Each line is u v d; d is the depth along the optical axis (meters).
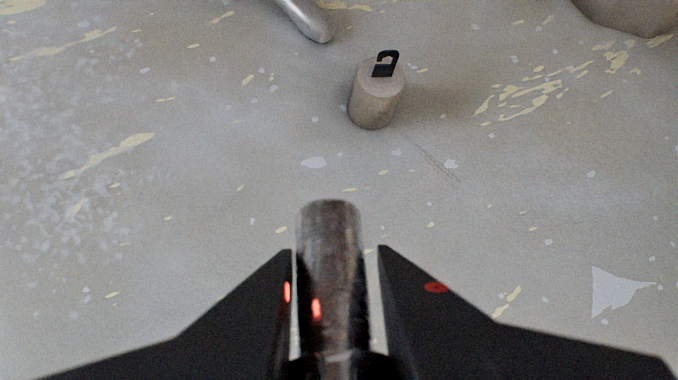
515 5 0.382
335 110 0.327
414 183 0.315
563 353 0.074
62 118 0.299
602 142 0.347
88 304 0.263
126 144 0.298
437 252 0.300
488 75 0.354
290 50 0.339
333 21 0.353
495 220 0.314
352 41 0.349
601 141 0.347
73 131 0.297
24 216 0.275
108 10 0.331
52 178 0.285
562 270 0.307
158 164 0.296
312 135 0.318
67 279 0.266
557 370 0.070
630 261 0.316
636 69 0.376
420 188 0.315
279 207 0.297
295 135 0.316
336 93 0.332
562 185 0.330
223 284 0.276
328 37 0.335
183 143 0.304
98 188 0.286
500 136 0.337
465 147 0.330
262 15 0.346
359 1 0.363
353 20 0.356
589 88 0.363
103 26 0.326
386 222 0.303
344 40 0.348
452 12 0.371
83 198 0.283
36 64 0.309
